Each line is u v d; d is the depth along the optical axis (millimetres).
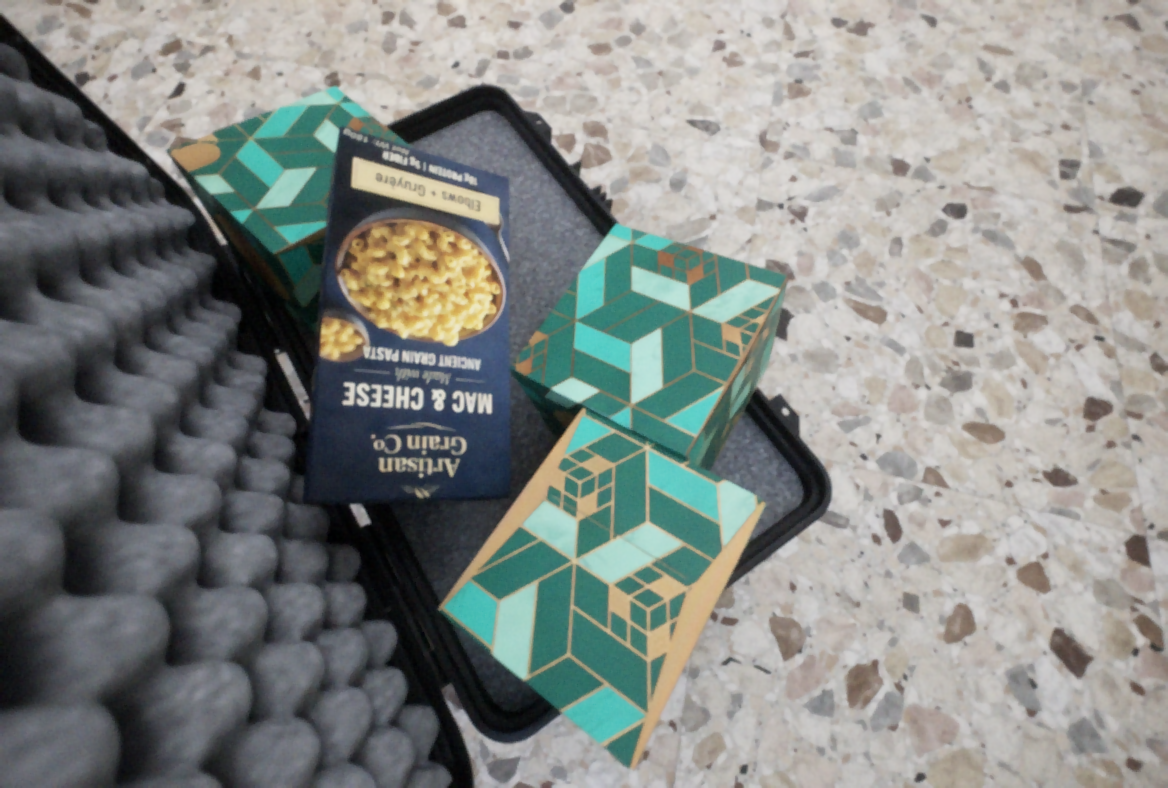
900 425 531
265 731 176
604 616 223
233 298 398
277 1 764
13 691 126
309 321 363
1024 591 474
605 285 316
